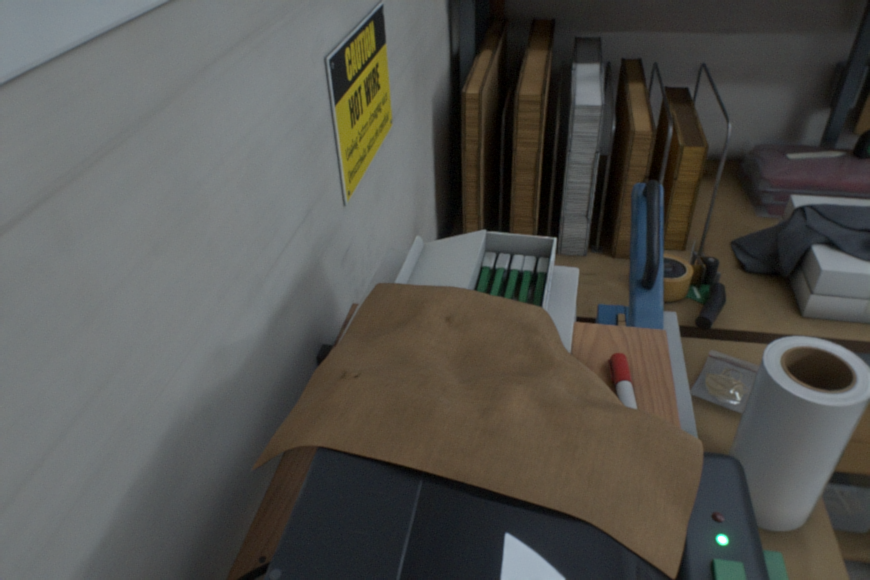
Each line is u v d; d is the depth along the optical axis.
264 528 0.555
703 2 1.617
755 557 0.359
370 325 0.548
